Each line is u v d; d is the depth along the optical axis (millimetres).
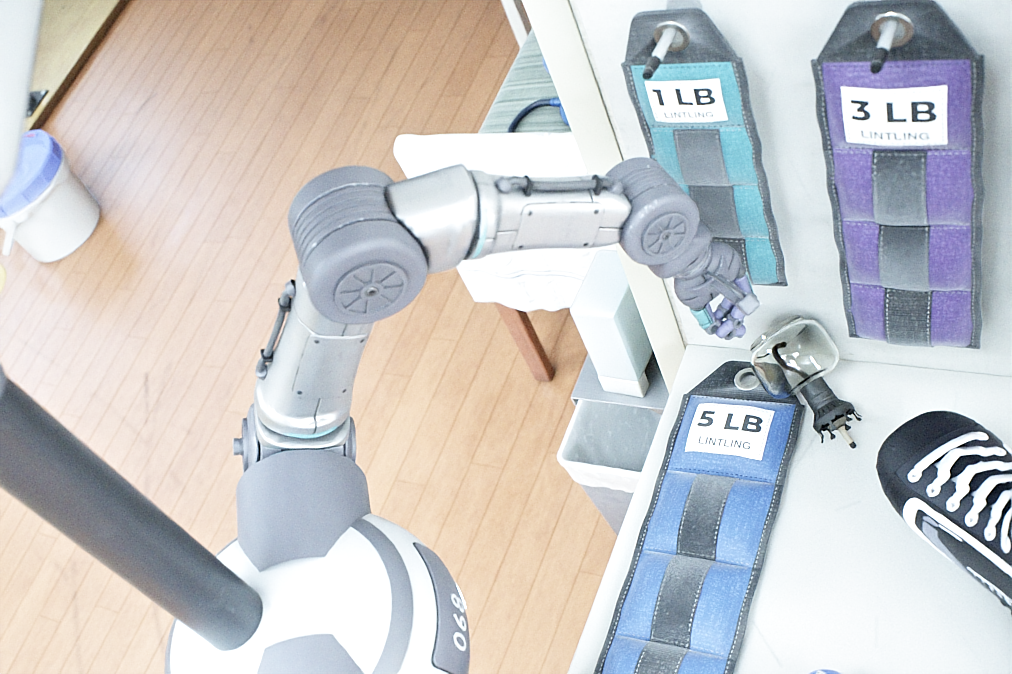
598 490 1768
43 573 2589
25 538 2680
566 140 1594
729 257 849
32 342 3090
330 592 801
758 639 962
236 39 3460
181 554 721
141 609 2396
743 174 858
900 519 960
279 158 3026
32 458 609
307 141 3010
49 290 3187
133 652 2343
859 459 1005
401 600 802
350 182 731
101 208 3291
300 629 789
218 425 2586
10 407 590
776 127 846
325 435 888
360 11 3235
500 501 2135
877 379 1038
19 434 597
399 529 871
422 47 3006
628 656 977
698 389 1104
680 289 862
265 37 3390
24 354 3077
